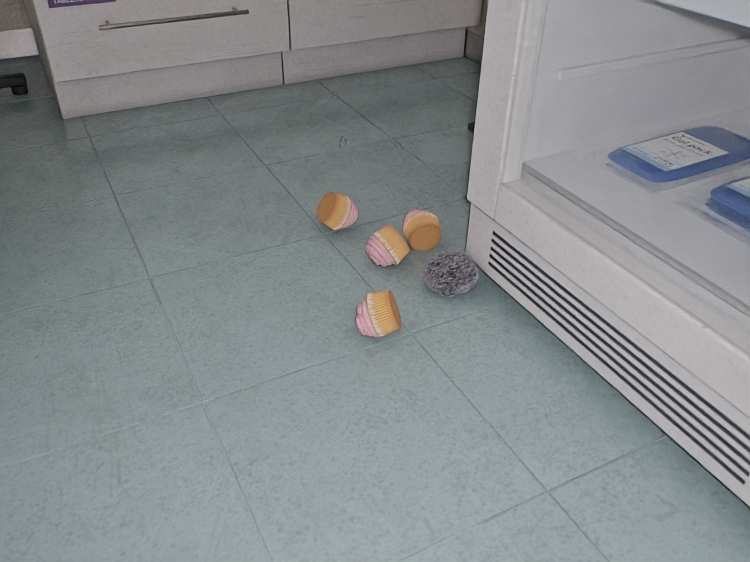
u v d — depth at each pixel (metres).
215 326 0.951
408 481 0.740
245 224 1.179
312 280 1.045
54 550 0.667
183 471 0.747
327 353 0.908
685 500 0.724
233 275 1.053
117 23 1.403
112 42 1.452
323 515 0.703
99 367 0.881
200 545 0.673
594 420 0.816
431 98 1.688
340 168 1.362
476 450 0.776
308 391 0.850
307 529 0.689
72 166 1.355
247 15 1.554
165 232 1.154
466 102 1.669
